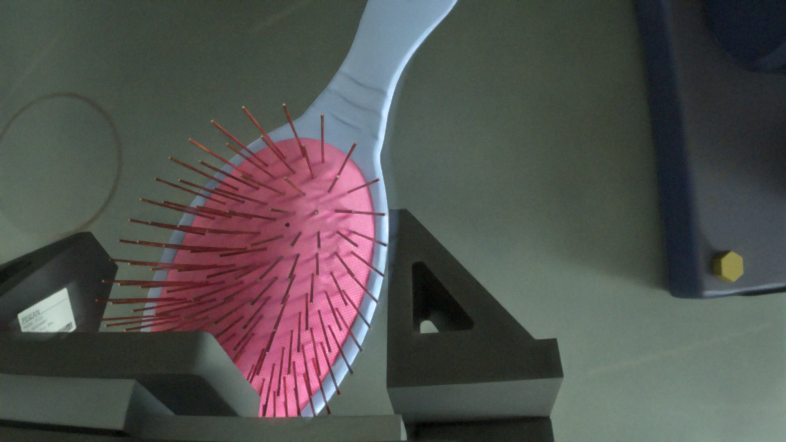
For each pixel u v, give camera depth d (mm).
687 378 258
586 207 264
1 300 100
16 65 250
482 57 268
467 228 258
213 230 123
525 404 103
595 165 266
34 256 121
